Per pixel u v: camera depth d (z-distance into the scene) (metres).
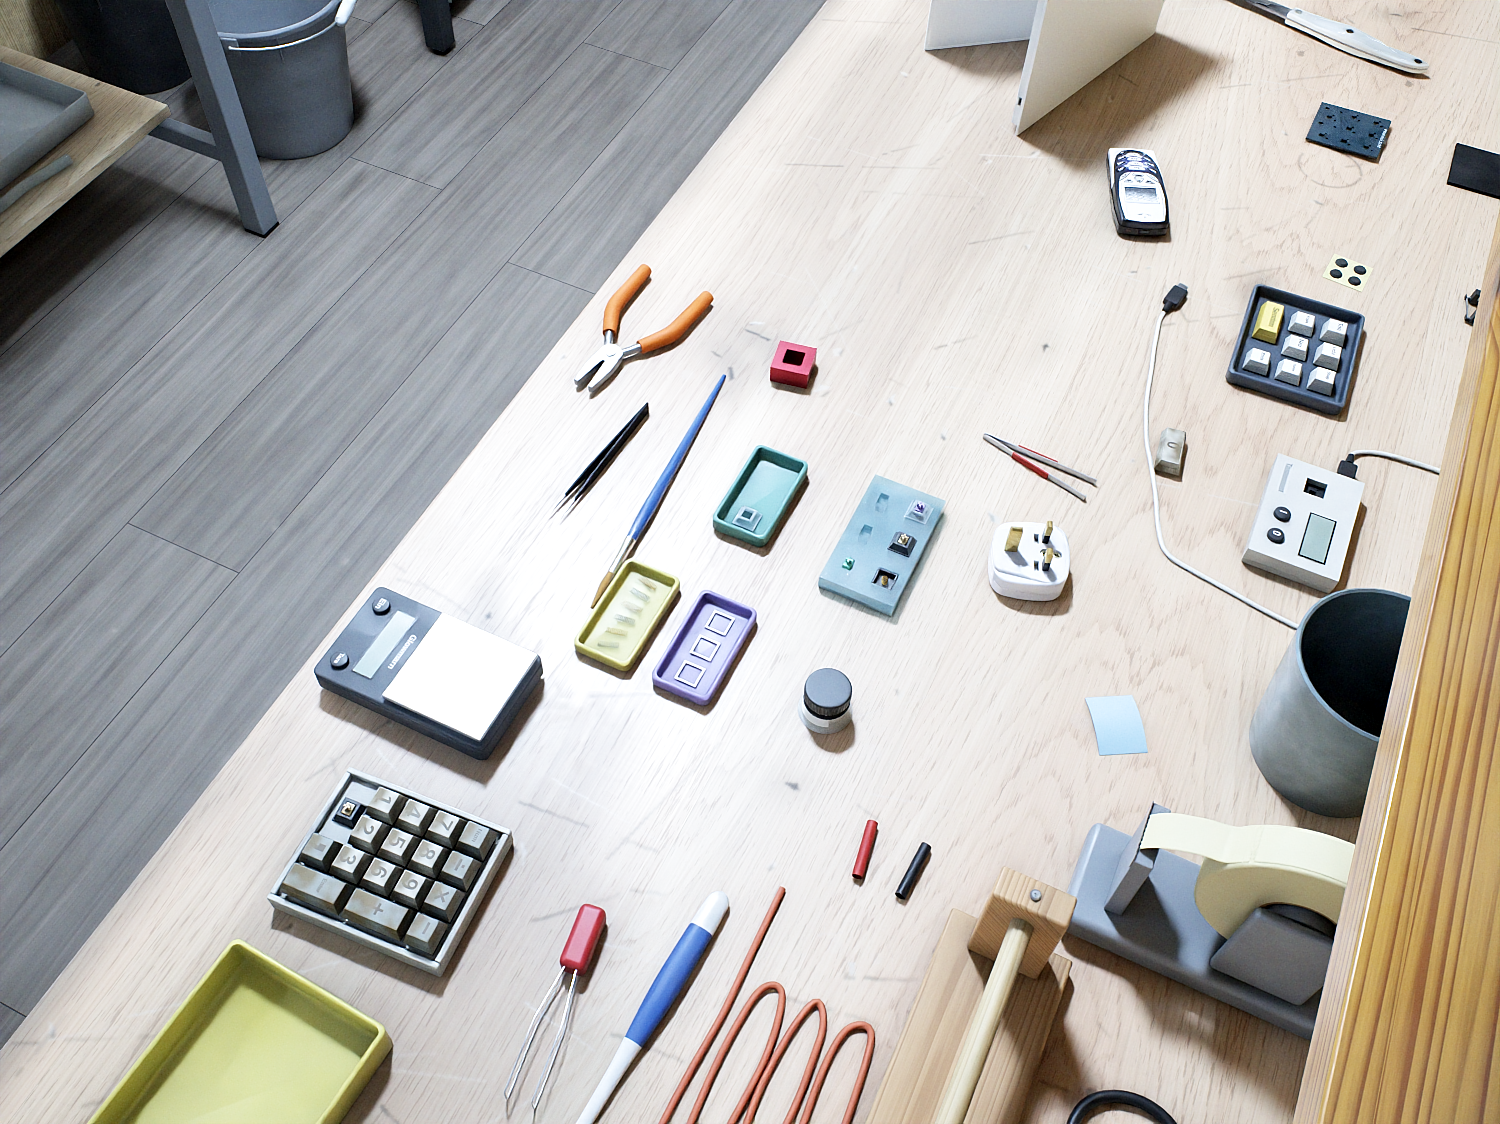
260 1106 0.690
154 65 2.402
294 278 2.182
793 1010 0.729
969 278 1.065
